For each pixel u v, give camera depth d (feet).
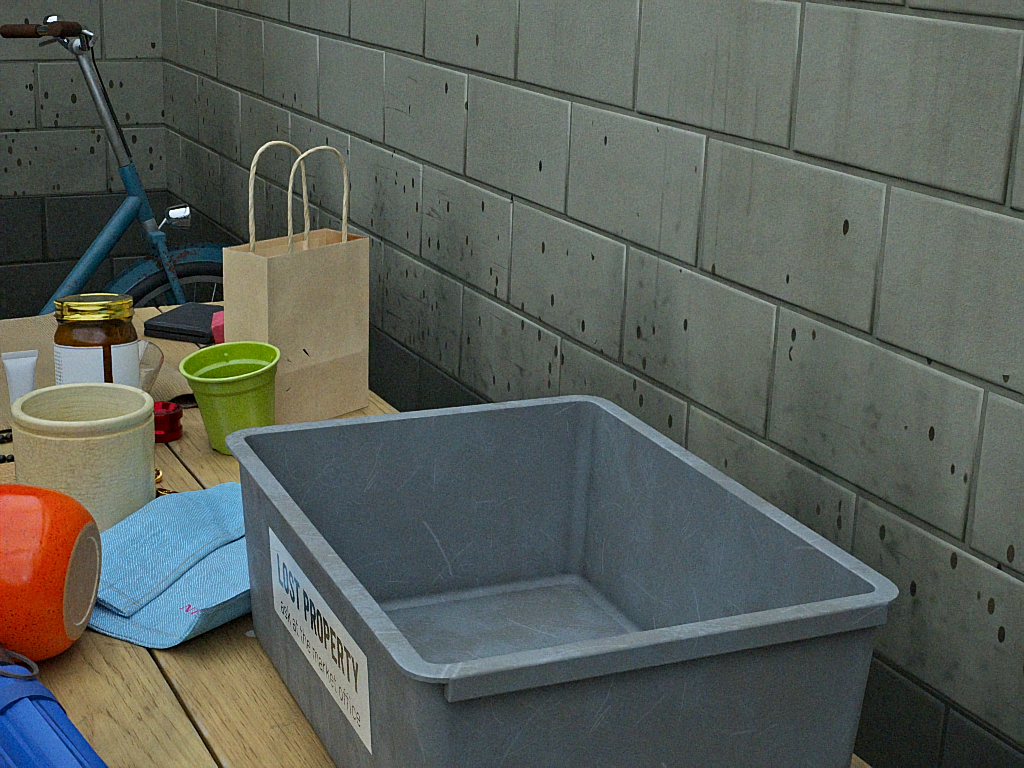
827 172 6.659
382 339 11.356
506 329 9.542
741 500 3.361
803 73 6.727
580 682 2.695
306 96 12.265
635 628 3.801
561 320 8.902
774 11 6.868
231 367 5.062
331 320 5.243
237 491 4.455
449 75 9.896
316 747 3.283
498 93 9.318
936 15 5.996
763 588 3.296
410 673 2.568
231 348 5.054
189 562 3.994
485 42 9.398
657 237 7.909
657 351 8.019
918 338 6.248
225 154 14.331
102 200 16.048
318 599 3.116
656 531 3.702
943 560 6.253
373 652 2.814
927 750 6.461
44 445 4.011
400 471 3.824
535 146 8.972
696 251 7.617
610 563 3.920
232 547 4.129
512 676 2.595
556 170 8.781
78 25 10.514
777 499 7.220
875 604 2.873
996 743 6.088
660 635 2.717
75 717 3.368
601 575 3.967
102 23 15.590
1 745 3.037
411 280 10.773
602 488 3.945
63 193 15.860
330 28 11.655
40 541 3.425
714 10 7.269
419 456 3.835
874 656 6.724
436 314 10.456
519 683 2.605
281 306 5.049
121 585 3.867
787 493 7.146
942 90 5.988
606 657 2.661
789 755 2.950
